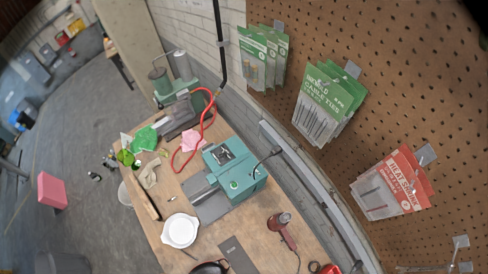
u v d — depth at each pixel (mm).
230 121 1079
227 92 842
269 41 288
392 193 202
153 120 1140
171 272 809
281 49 315
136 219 1860
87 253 1774
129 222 1857
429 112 115
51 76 3169
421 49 70
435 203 155
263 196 889
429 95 101
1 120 2417
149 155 1044
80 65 3703
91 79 3204
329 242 738
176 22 723
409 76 118
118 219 1882
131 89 2616
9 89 2068
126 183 1000
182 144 1020
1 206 2429
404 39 85
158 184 972
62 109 3006
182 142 1025
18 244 1935
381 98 194
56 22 1848
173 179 972
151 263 1685
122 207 1926
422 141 151
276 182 988
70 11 1867
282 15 245
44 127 2954
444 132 101
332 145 392
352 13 127
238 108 854
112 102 2631
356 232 499
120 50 1073
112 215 1907
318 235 822
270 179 914
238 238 835
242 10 343
